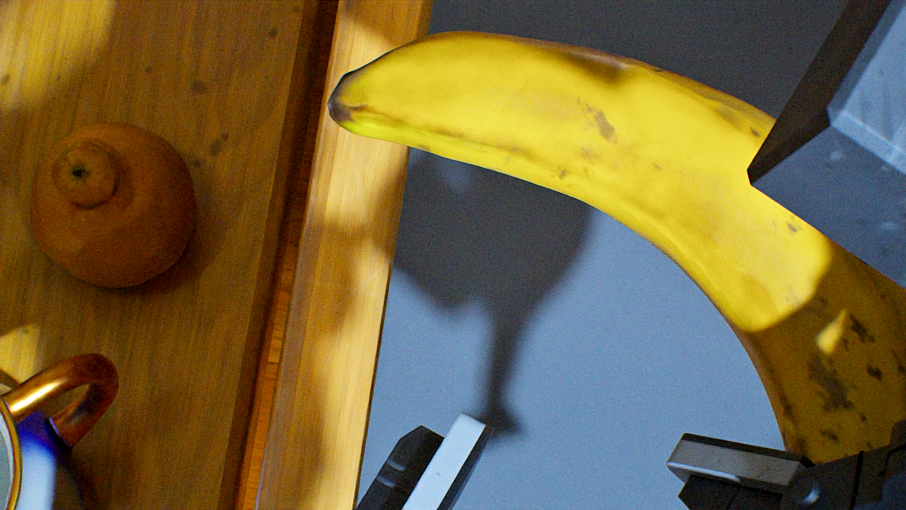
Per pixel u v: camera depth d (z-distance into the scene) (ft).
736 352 1.908
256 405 2.974
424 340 1.908
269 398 4.433
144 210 2.784
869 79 0.800
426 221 1.945
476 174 1.961
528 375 1.899
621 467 1.872
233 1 3.108
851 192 0.840
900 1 0.812
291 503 1.868
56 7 3.102
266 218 2.998
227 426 2.899
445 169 1.962
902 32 0.807
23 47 3.080
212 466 2.881
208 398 2.912
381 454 1.874
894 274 0.886
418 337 1.909
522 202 1.952
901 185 0.810
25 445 2.611
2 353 2.930
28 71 3.068
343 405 1.898
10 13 3.098
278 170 3.024
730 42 2.007
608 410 1.889
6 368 2.923
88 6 3.103
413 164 1.963
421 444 1.191
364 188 1.965
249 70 3.072
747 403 1.892
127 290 2.961
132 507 2.861
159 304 2.955
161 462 2.882
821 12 2.018
